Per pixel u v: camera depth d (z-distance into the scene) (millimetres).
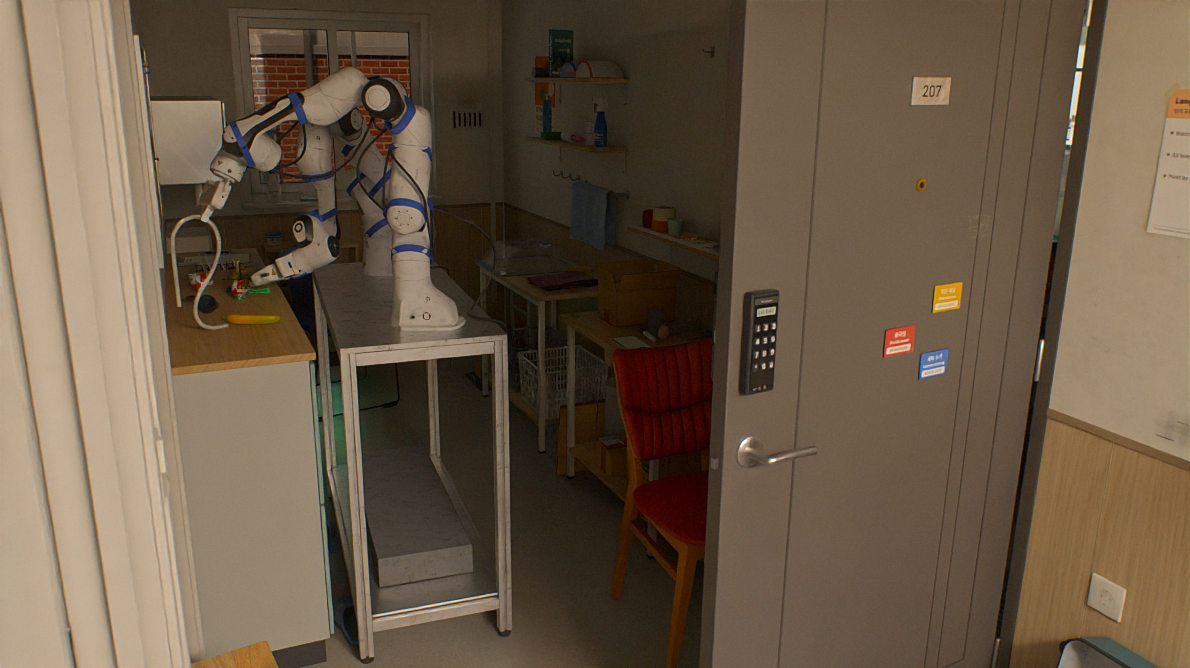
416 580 2913
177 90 4842
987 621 2400
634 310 3668
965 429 2153
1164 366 1948
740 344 1729
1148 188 1941
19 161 916
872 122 1770
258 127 2494
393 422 4662
